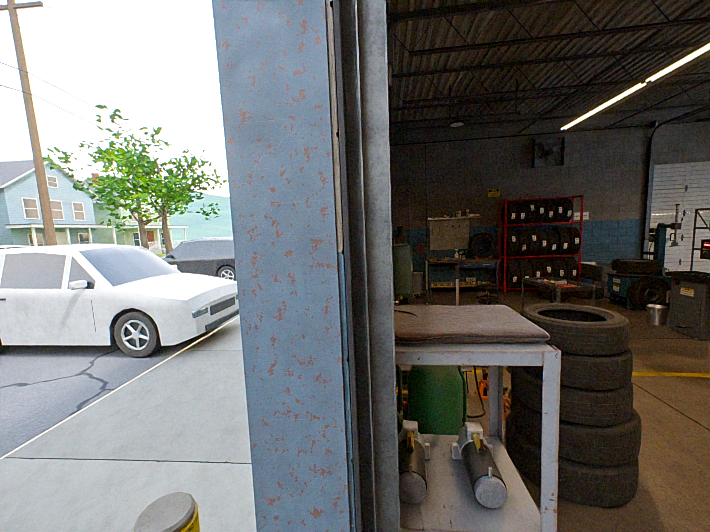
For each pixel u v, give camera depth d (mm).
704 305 4563
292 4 528
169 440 2847
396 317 939
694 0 4276
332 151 550
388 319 661
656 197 8164
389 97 6909
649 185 8120
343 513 630
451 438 1134
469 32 4682
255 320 601
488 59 5526
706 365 3873
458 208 8736
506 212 8007
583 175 8323
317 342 594
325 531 639
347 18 604
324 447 618
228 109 559
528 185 8490
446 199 8740
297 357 601
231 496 2211
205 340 5510
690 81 6796
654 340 4704
